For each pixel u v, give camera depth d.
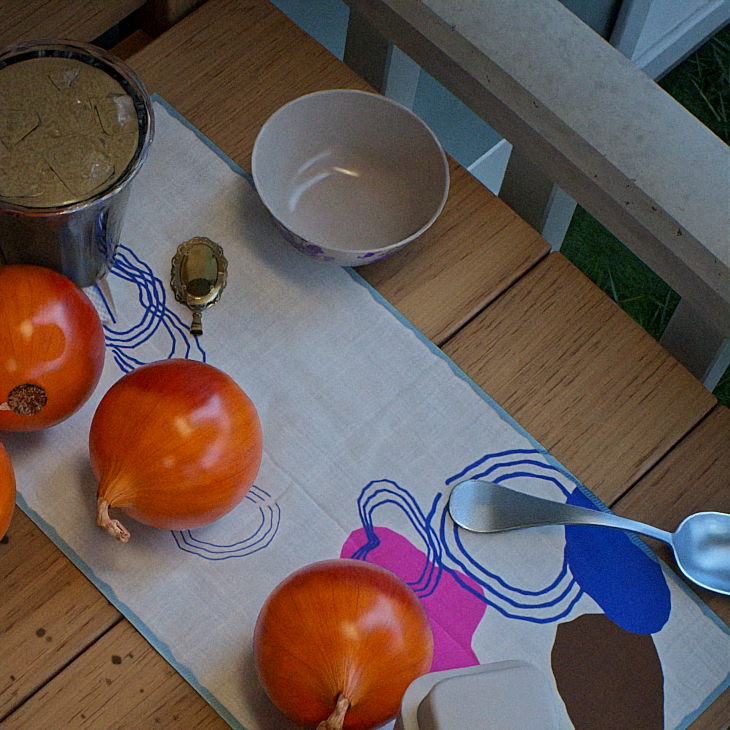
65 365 0.862
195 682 0.880
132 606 0.892
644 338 0.939
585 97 0.906
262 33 1.002
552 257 0.955
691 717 0.872
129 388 0.852
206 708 0.878
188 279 0.945
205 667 0.883
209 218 0.961
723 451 0.918
